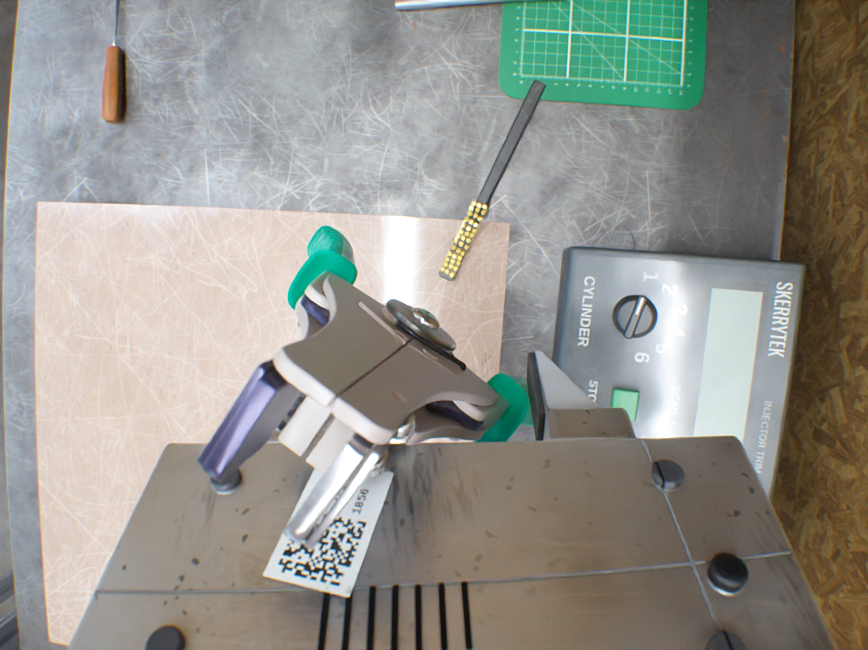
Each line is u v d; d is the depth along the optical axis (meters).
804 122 0.445
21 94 0.502
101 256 0.505
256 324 0.500
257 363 0.503
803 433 0.425
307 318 0.132
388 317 0.144
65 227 0.506
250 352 0.502
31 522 0.537
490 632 0.082
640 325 0.405
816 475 0.403
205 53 0.487
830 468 0.385
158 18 0.488
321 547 0.095
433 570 0.091
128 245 0.503
